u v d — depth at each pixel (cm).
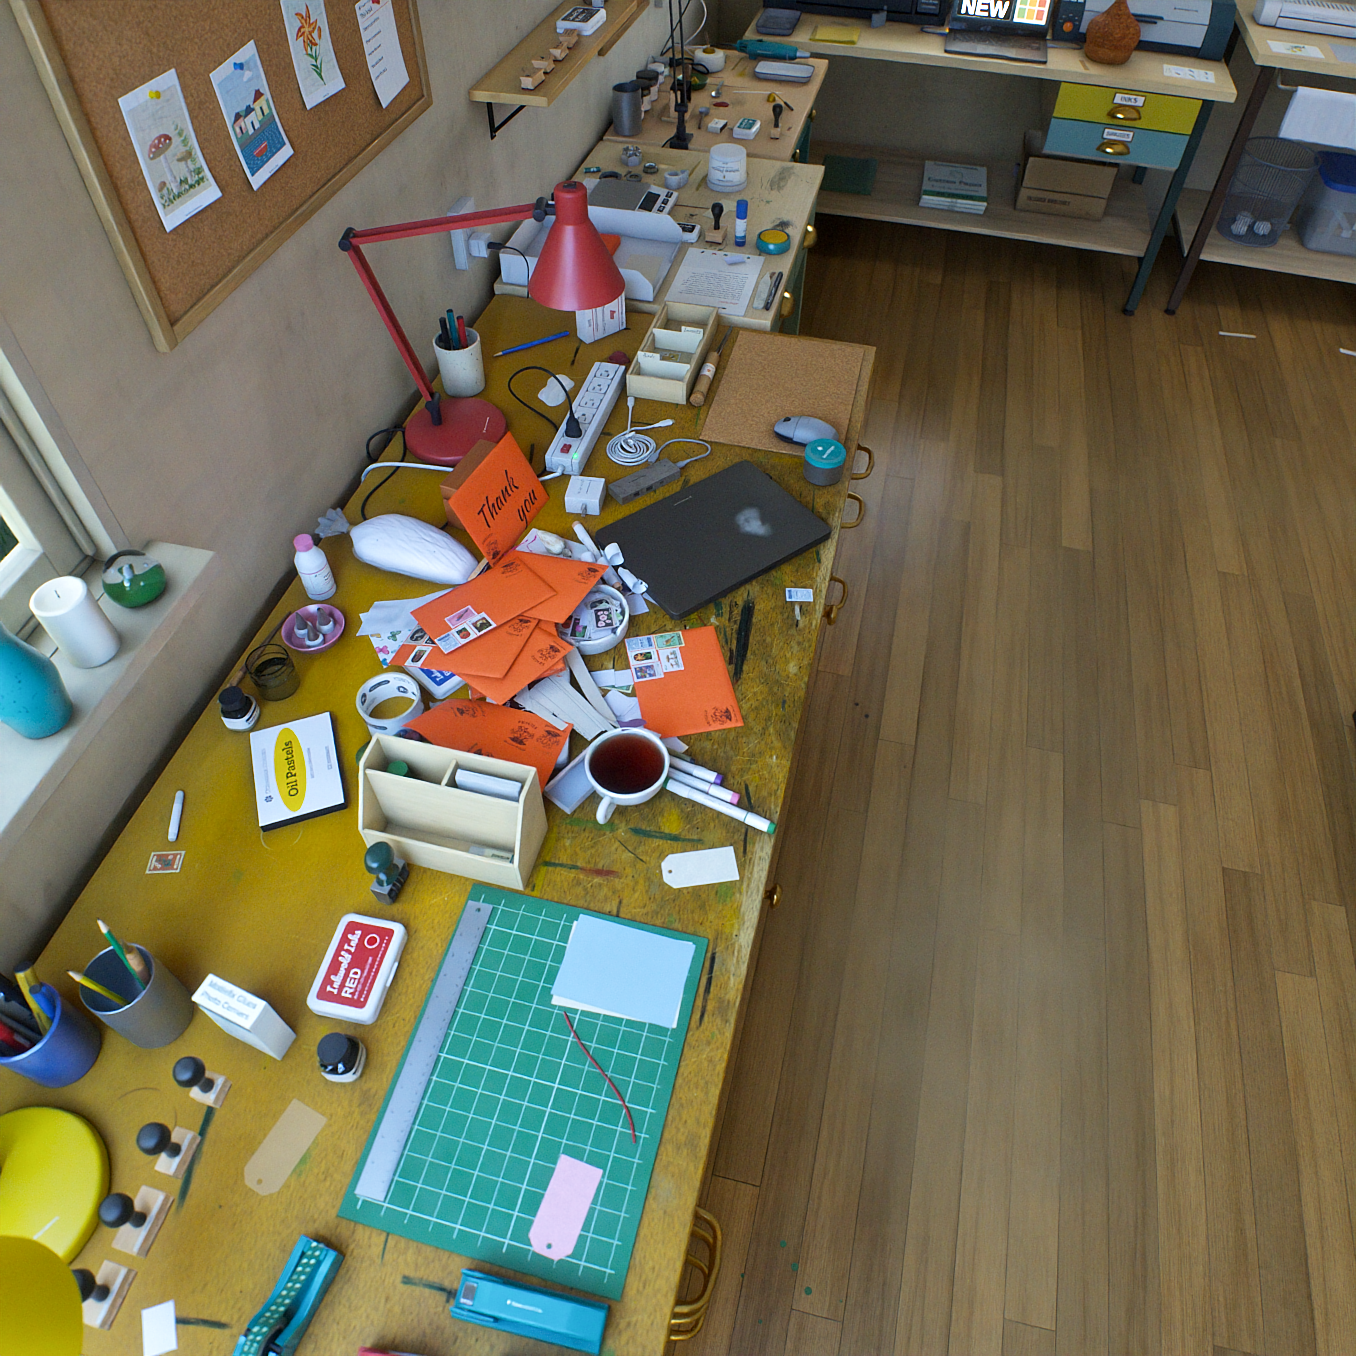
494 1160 96.2
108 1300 80.2
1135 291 332.7
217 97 114.3
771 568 149.7
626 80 269.7
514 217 138.5
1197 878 199.5
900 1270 154.2
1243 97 337.3
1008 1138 167.2
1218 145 351.2
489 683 129.8
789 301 213.3
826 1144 166.7
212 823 120.8
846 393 179.2
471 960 109.4
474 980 108.1
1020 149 370.4
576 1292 89.1
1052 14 310.2
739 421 173.5
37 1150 93.5
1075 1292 151.9
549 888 115.8
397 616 143.2
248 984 107.7
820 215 384.6
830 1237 157.3
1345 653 239.4
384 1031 104.6
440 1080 101.1
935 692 230.5
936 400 305.1
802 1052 176.8
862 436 292.8
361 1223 92.3
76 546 114.7
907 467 283.7
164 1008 99.5
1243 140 293.0
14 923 109.9
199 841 119.2
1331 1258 154.3
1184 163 298.1
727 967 109.7
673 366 178.2
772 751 128.6
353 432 164.7
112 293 106.6
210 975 98.1
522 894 114.9
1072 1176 163.2
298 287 140.9
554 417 174.5
